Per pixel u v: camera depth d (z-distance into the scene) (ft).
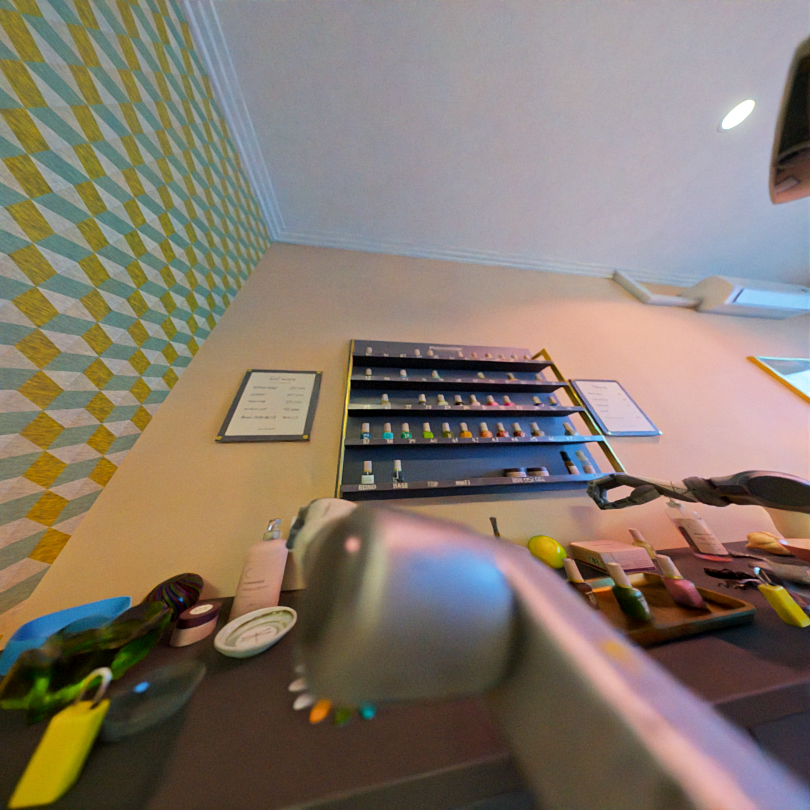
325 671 0.215
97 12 1.499
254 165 3.269
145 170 1.840
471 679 0.243
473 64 2.614
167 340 2.078
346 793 0.479
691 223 4.417
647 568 1.463
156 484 1.661
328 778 0.504
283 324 2.888
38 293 1.265
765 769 0.182
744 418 2.972
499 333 3.402
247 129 2.985
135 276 1.782
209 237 2.581
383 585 0.243
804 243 4.916
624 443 2.461
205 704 0.687
